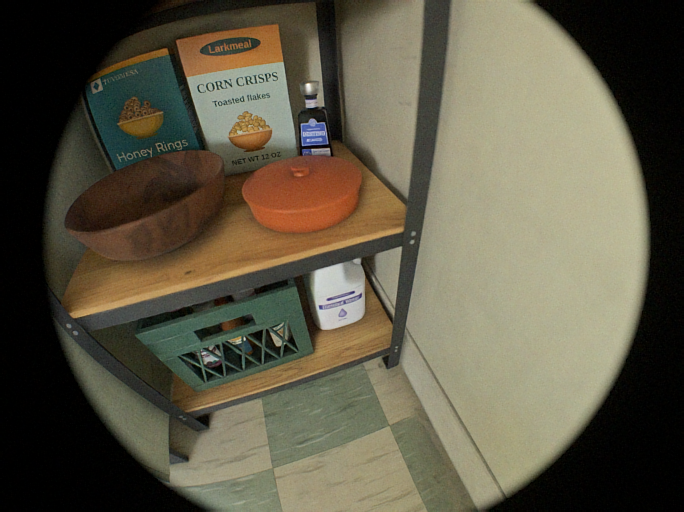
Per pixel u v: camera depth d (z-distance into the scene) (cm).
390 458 57.9
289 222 40.2
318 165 47.8
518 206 27.6
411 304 62.5
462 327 44.0
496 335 35.9
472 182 33.6
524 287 29.3
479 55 26.4
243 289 39.1
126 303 33.5
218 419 65.8
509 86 24.3
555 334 26.2
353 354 65.2
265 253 38.9
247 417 66.4
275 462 58.0
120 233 28.9
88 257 40.4
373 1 42.6
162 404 50.5
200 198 34.4
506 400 36.2
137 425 44.3
